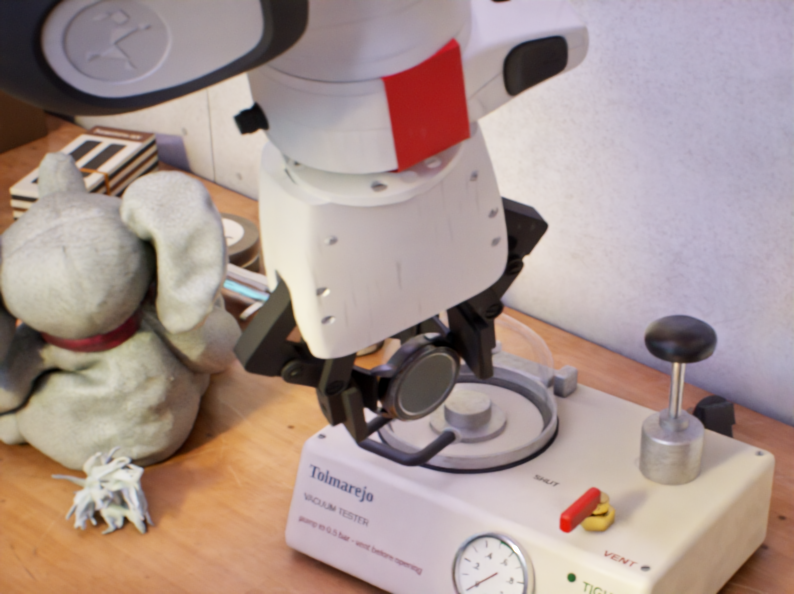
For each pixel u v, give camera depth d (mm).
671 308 1227
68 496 1079
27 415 1085
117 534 1046
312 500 1011
